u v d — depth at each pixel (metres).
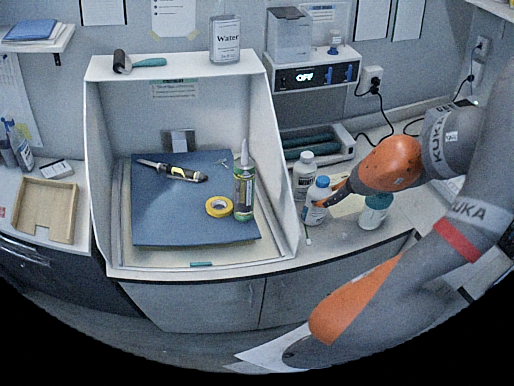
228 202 0.902
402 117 1.486
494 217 0.285
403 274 0.306
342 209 1.000
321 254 0.812
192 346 0.842
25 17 1.048
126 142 1.196
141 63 1.037
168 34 1.181
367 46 1.375
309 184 1.032
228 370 0.578
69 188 1.018
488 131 0.380
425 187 1.043
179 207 0.887
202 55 1.146
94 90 1.044
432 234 0.347
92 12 1.100
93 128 0.947
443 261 0.286
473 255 0.267
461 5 1.455
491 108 0.396
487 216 0.293
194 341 0.896
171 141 1.225
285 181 0.880
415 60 1.462
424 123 1.178
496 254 0.557
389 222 0.908
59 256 0.761
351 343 0.224
